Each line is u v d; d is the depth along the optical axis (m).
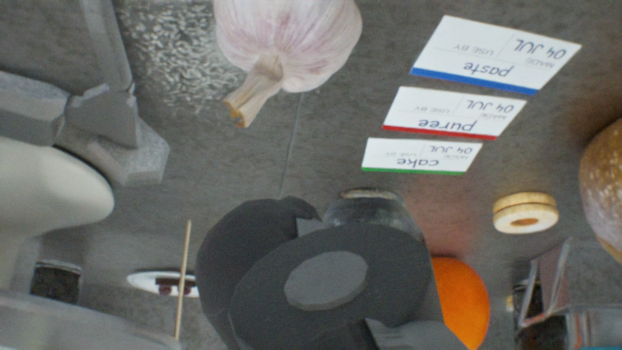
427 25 0.244
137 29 0.253
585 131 0.320
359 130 0.333
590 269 0.501
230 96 0.185
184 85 0.296
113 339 0.335
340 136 0.341
